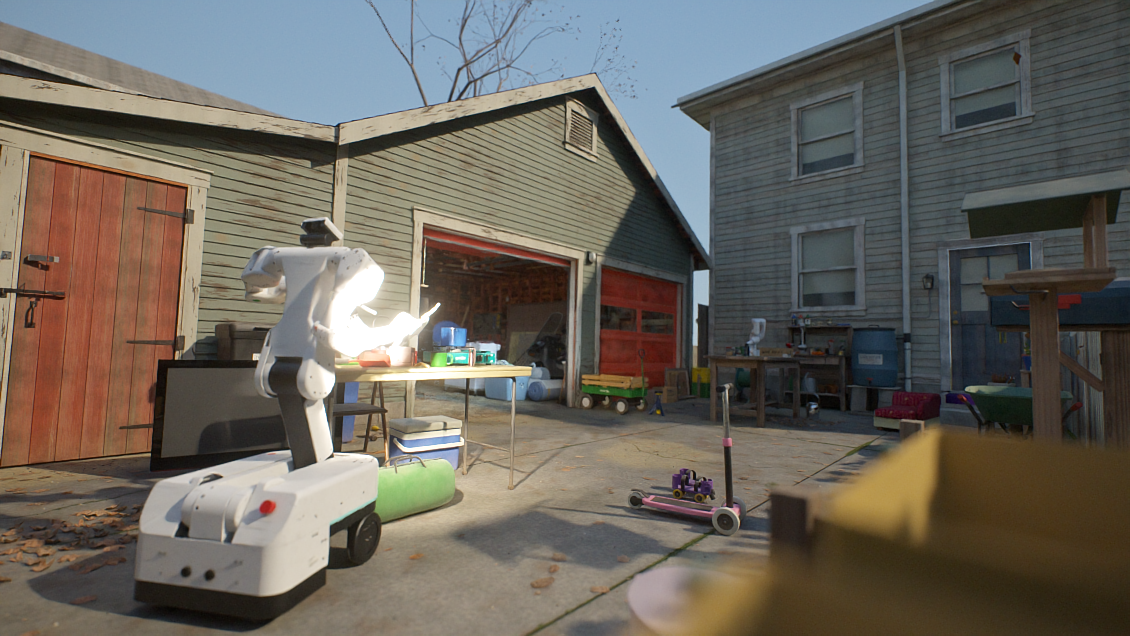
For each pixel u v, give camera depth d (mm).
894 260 7377
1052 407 1701
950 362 6856
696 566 233
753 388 6735
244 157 3922
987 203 1712
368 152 4681
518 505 2534
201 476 1516
